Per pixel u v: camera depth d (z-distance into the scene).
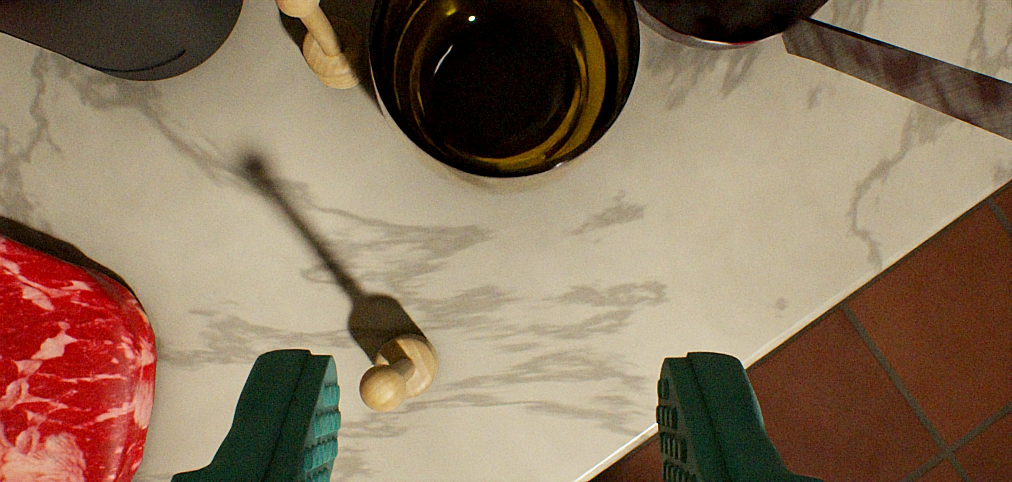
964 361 1.320
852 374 1.318
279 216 0.418
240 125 0.420
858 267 0.420
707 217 0.420
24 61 0.420
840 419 1.315
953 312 1.322
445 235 0.419
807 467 1.312
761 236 0.420
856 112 0.423
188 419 0.415
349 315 0.417
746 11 0.419
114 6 0.306
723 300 0.419
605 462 0.417
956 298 1.323
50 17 0.295
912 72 0.305
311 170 0.419
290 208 0.419
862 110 0.423
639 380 0.417
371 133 0.420
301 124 0.420
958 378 1.319
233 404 0.415
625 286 0.419
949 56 0.424
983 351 1.321
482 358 0.417
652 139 0.421
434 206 0.419
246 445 0.145
